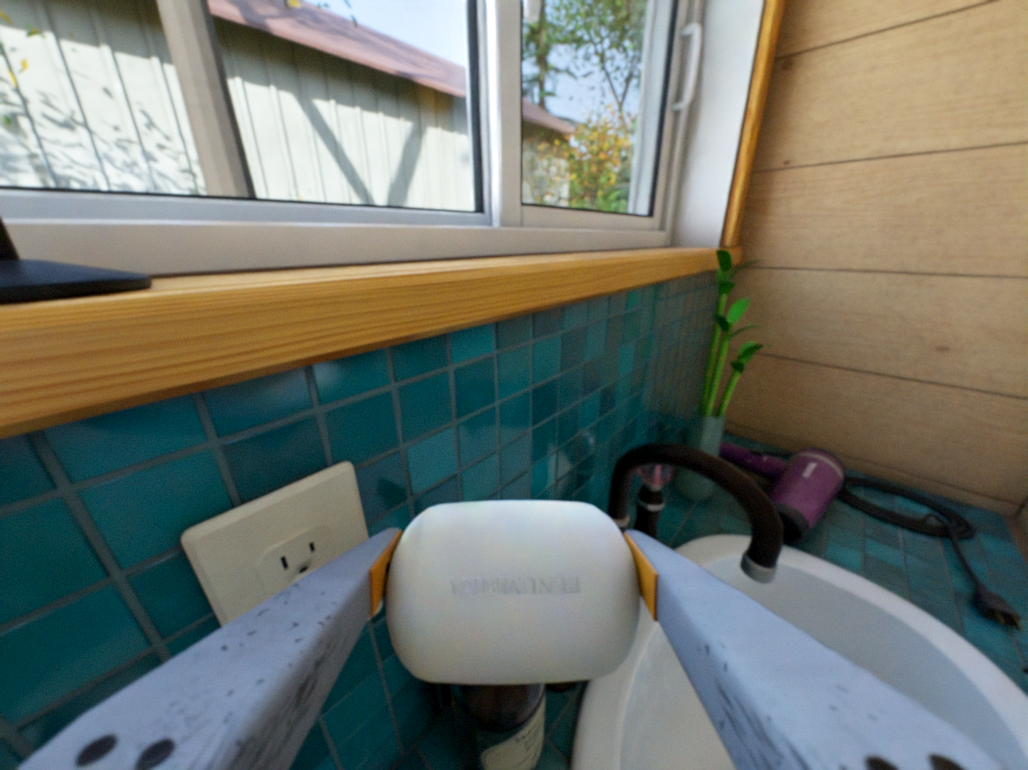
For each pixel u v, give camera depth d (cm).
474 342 23.5
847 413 62.6
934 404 54.8
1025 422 48.9
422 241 29.2
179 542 14.2
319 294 14.1
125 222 17.1
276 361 13.5
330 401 17.4
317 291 14.1
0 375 8.9
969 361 51.1
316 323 14.2
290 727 6.9
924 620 37.2
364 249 25.9
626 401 46.2
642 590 11.6
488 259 31.1
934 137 47.8
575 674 10.6
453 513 12.4
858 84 51.2
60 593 11.9
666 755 38.0
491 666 10.5
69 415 10.1
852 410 62.0
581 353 34.3
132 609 13.7
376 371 18.8
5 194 16.6
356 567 10.9
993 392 50.3
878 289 55.7
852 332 59.2
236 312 12.2
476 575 11.3
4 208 16.7
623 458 34.1
